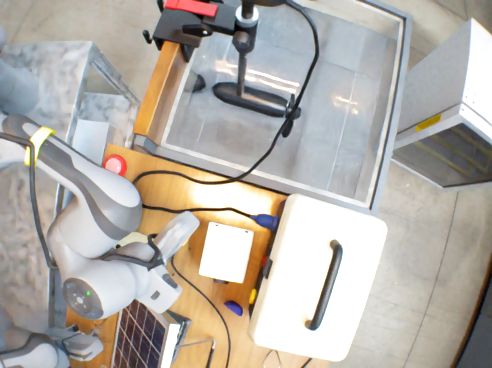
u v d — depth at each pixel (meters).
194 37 0.884
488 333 1.511
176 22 0.885
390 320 1.802
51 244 0.515
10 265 1.003
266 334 0.752
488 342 1.461
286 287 0.759
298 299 0.758
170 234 0.629
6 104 0.936
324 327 0.756
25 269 1.004
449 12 1.932
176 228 0.636
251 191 1.025
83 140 1.572
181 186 1.022
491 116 1.005
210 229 0.913
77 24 1.862
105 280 0.490
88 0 1.874
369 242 0.769
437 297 1.815
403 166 1.805
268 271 0.776
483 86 1.011
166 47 0.892
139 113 0.880
